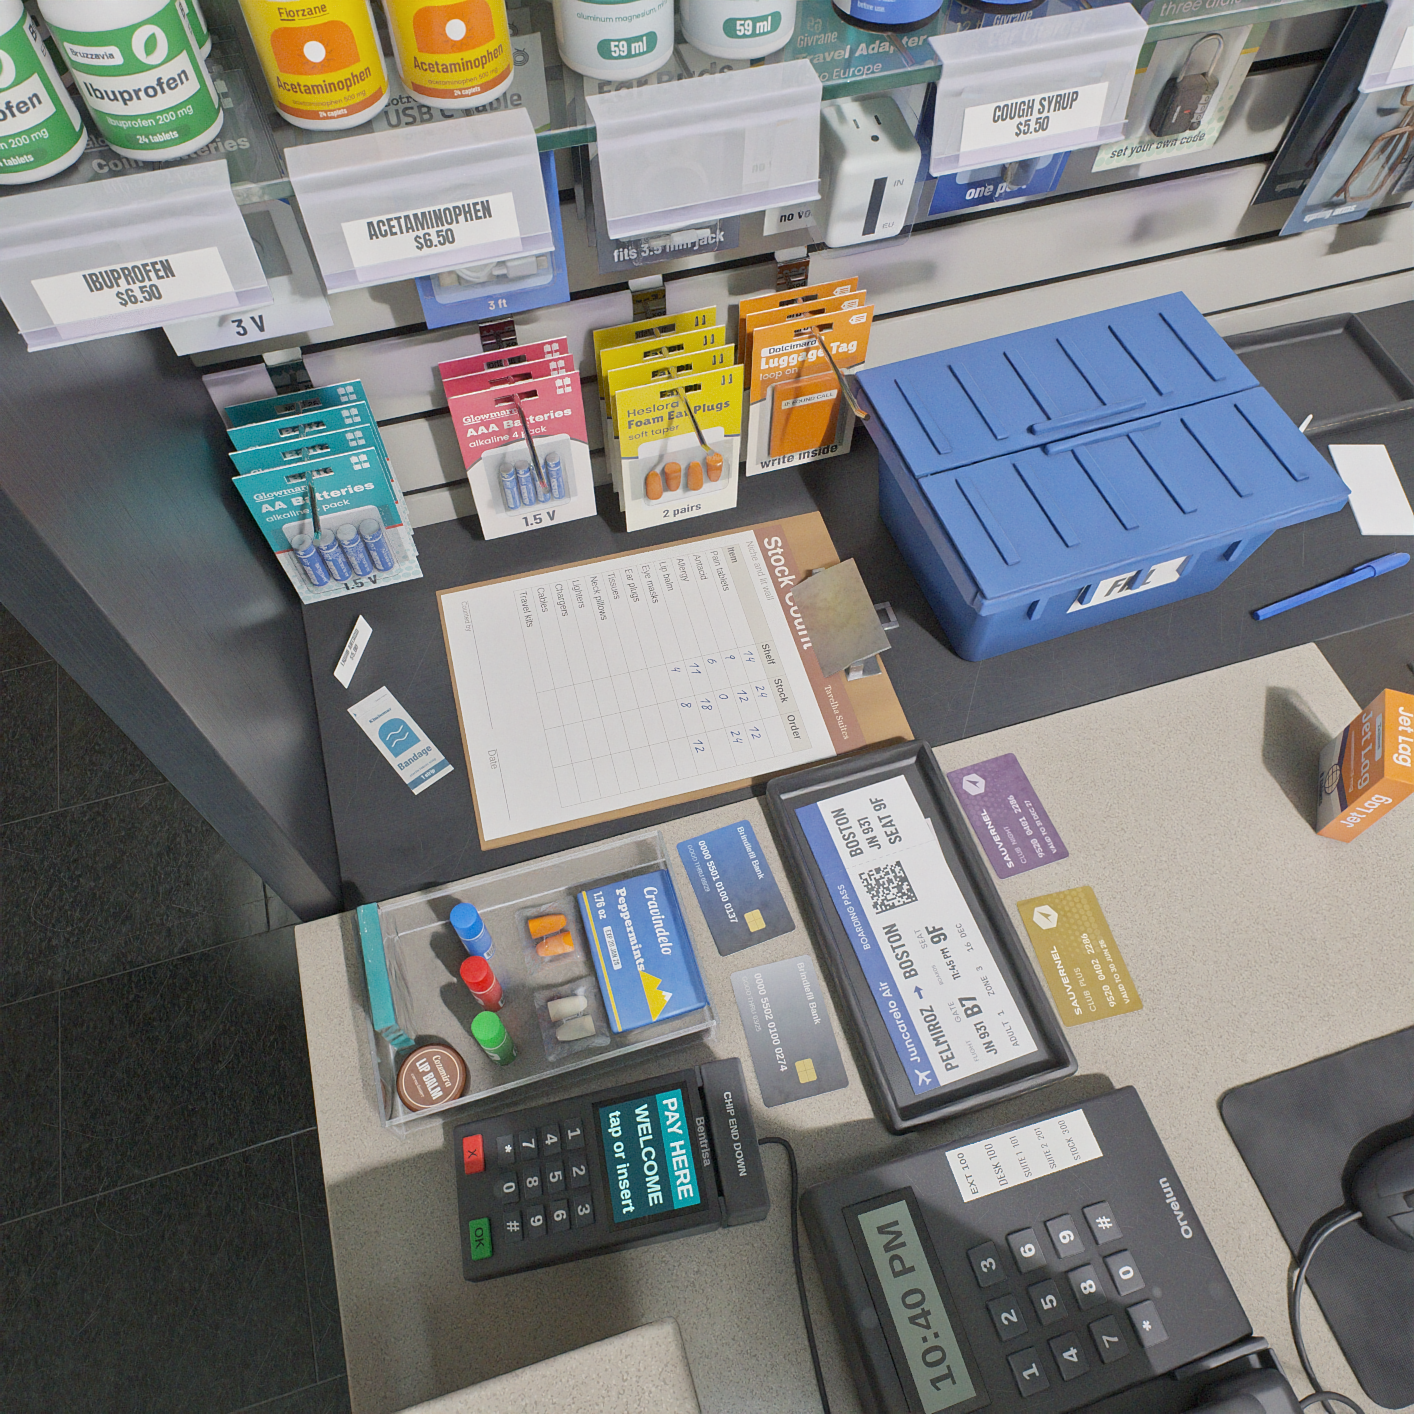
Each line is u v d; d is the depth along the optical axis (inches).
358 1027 26.88
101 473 18.81
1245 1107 25.80
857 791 29.85
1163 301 32.95
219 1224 56.95
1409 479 36.28
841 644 32.19
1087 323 32.45
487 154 13.27
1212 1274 23.18
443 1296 23.92
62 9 11.52
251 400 29.27
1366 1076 26.16
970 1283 22.19
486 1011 24.40
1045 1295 22.22
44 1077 60.71
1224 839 29.46
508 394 29.03
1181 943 27.99
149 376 23.45
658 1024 26.54
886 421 30.40
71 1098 60.14
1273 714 31.45
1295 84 30.82
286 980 63.50
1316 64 30.47
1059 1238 22.89
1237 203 33.99
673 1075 24.35
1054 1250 22.85
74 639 17.52
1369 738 27.92
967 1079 26.04
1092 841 29.43
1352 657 35.78
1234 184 33.29
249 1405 52.90
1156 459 29.52
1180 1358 22.14
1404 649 36.62
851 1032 26.83
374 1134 25.62
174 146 12.83
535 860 29.14
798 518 35.25
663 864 29.08
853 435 37.27
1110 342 32.03
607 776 30.47
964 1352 21.42
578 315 30.12
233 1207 57.36
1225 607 33.62
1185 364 31.57
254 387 28.96
